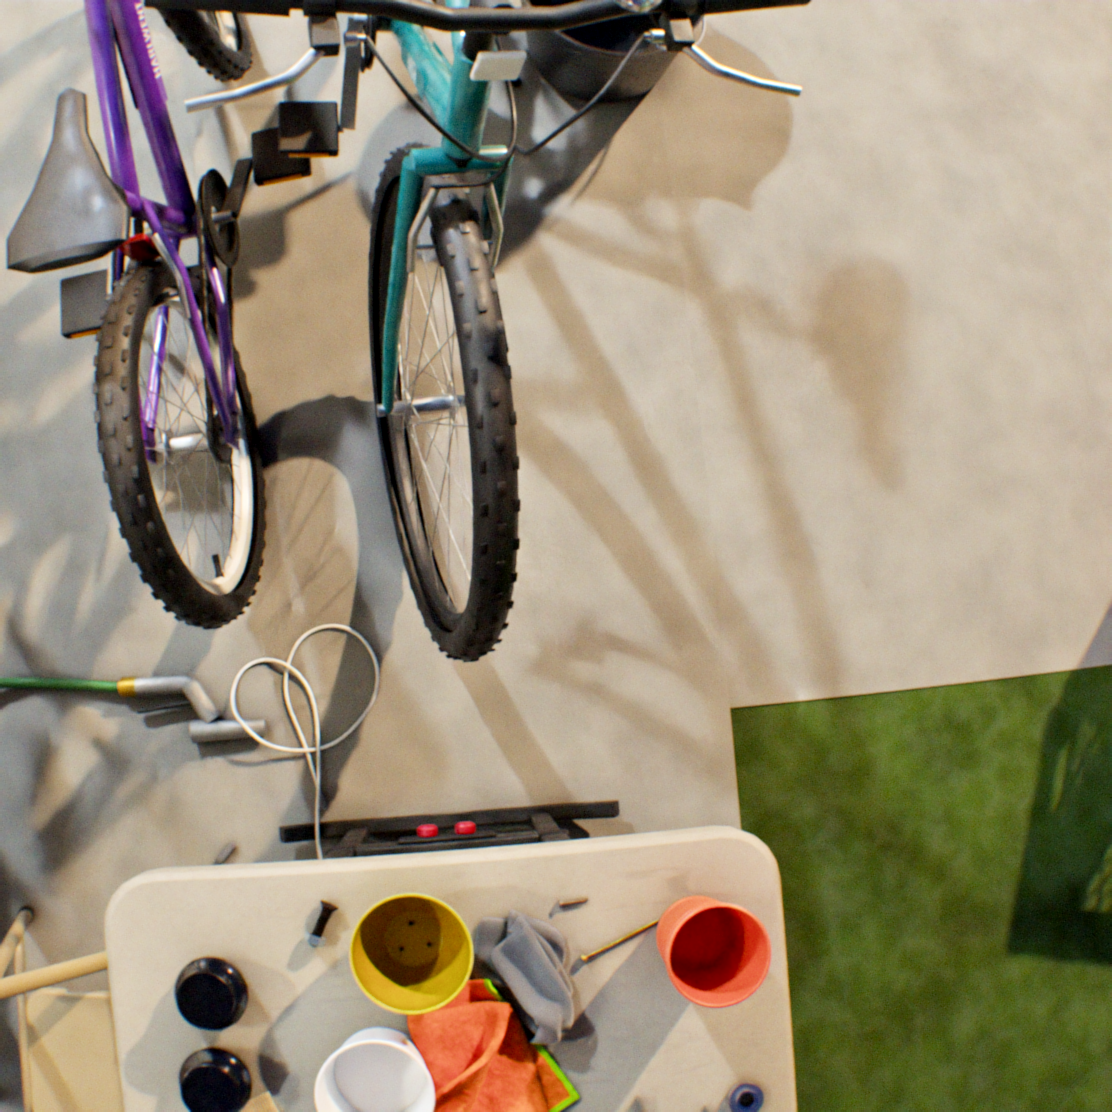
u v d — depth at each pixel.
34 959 1.567
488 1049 0.879
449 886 0.937
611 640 1.724
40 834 1.601
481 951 0.926
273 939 0.917
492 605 1.223
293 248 1.788
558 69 1.780
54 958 1.571
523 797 1.674
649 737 1.704
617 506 1.760
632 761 1.696
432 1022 0.892
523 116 1.861
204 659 1.668
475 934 0.932
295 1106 0.893
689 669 1.726
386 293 1.604
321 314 1.773
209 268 1.532
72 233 1.132
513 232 1.822
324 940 0.910
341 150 1.823
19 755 1.618
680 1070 0.925
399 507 1.724
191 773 1.638
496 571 1.185
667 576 1.748
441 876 0.938
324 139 1.568
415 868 0.937
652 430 1.785
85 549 1.679
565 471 1.762
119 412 1.218
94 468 1.701
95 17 1.262
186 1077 0.844
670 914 0.913
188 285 1.384
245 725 1.624
